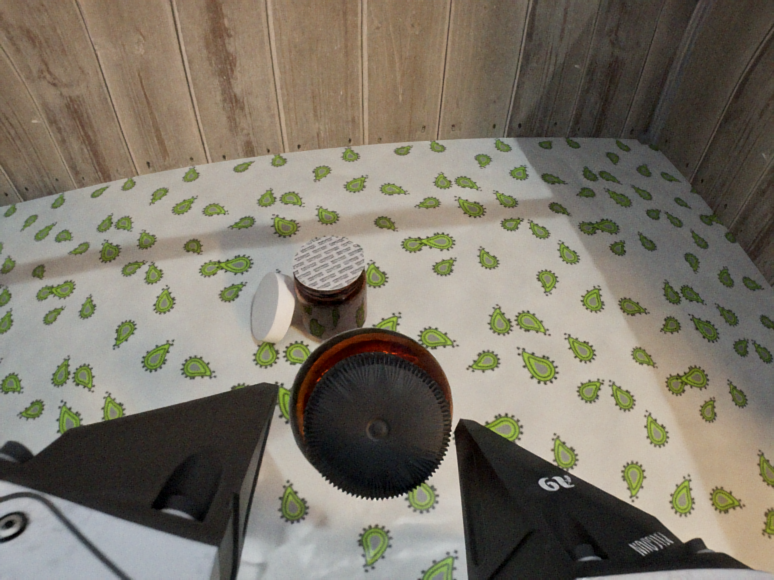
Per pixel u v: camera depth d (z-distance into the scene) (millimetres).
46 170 587
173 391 418
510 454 98
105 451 58
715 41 549
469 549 88
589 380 439
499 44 592
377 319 483
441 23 557
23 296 485
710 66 571
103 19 447
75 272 514
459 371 445
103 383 416
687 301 510
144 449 63
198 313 480
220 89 574
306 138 668
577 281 526
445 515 353
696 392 426
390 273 525
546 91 666
